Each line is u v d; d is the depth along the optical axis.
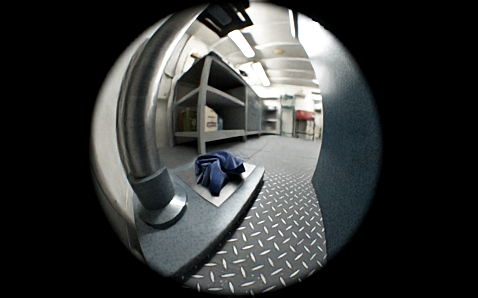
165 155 0.515
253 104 1.296
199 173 0.236
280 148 0.824
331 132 0.134
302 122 2.280
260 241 0.083
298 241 0.056
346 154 0.067
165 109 0.699
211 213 0.119
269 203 0.188
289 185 0.252
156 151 0.098
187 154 0.577
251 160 0.509
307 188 0.210
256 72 1.801
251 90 1.165
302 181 0.258
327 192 0.107
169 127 0.729
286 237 0.077
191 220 0.094
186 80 0.718
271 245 0.069
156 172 0.089
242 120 1.153
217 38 0.570
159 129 0.690
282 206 0.167
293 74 1.461
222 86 1.080
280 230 0.099
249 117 1.205
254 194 0.211
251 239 0.091
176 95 0.720
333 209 0.057
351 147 0.052
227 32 0.165
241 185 0.212
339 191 0.063
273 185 0.267
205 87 0.469
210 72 0.663
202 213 0.115
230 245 0.078
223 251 0.064
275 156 0.579
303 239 0.055
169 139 0.779
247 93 1.051
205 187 0.191
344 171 0.066
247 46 0.743
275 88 2.459
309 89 1.748
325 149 0.171
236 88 1.080
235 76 0.744
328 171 0.133
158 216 0.061
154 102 0.075
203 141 0.563
